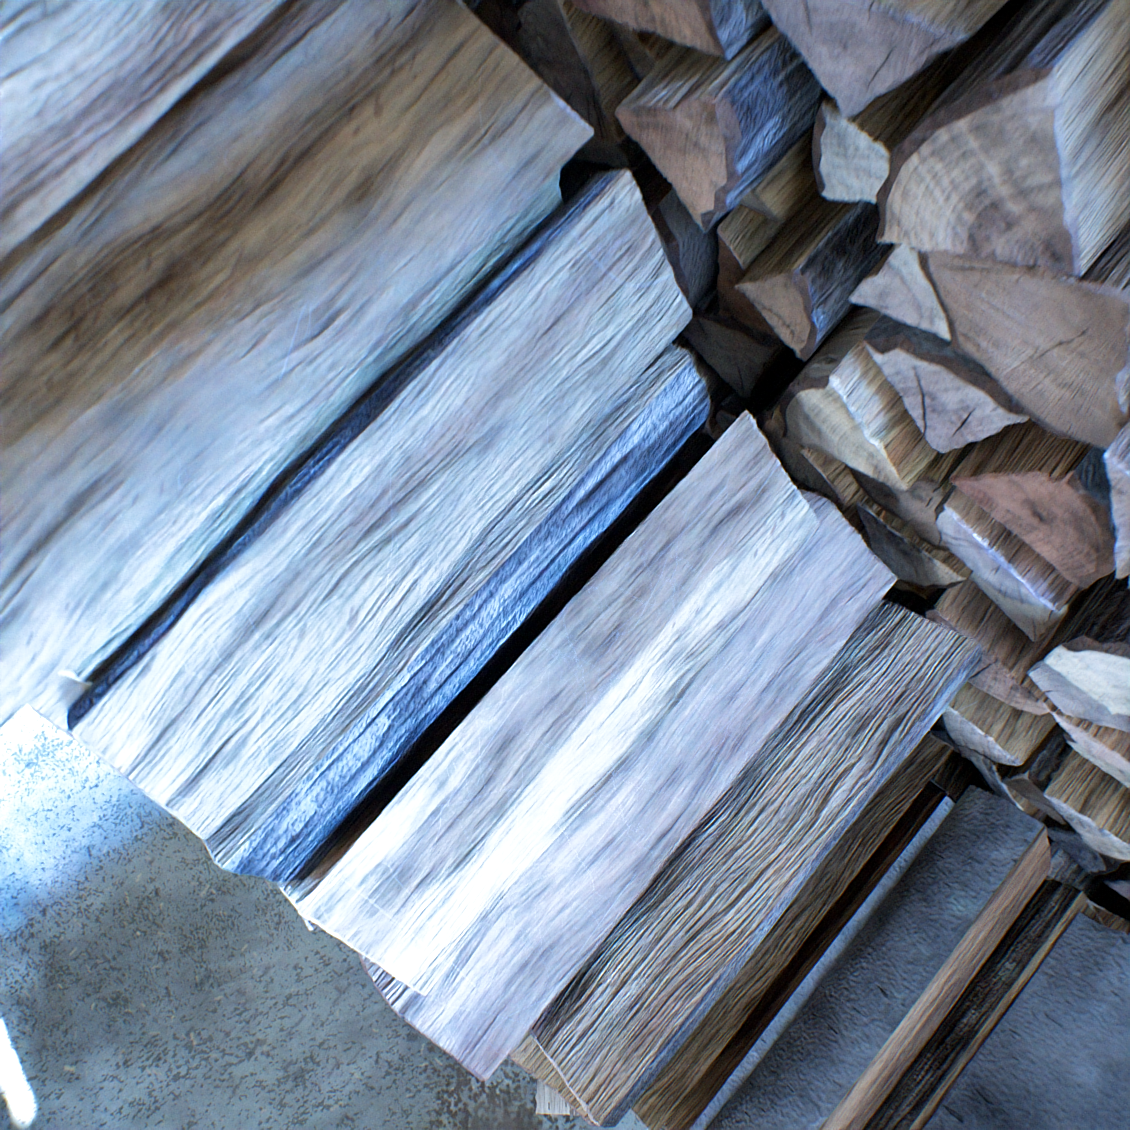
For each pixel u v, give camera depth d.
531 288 0.431
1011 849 0.701
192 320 0.397
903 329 0.473
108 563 0.387
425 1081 1.605
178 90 0.370
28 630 0.380
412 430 0.422
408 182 0.418
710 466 0.499
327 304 0.410
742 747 0.540
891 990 0.685
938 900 0.708
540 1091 1.592
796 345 0.515
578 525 0.485
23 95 0.338
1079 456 0.437
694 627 0.513
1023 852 0.696
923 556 0.604
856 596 0.556
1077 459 0.437
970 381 0.457
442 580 0.462
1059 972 0.699
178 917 1.666
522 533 0.464
